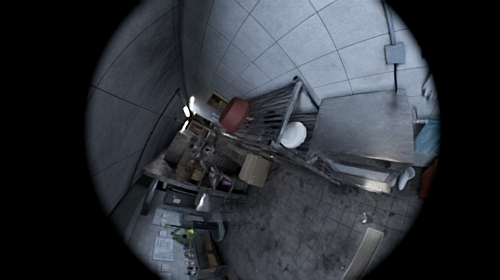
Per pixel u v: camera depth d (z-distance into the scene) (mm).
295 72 644
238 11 394
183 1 362
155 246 1638
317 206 1517
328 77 563
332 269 822
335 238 1071
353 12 232
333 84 588
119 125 504
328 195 1488
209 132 7929
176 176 1951
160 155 2416
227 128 1066
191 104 2976
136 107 643
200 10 416
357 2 194
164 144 2732
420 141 380
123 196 854
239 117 996
